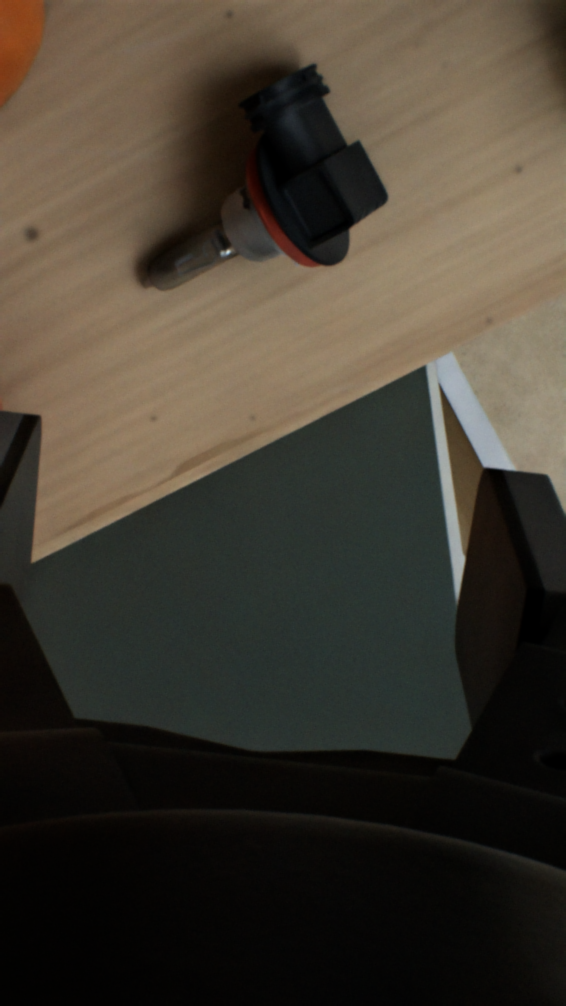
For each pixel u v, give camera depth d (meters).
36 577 1.161
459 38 0.390
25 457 0.181
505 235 0.407
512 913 0.062
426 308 0.415
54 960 0.057
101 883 0.061
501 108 0.396
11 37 0.355
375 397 1.122
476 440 1.301
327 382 0.423
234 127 0.399
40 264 0.413
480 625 0.185
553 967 0.060
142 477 0.434
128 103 0.398
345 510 0.991
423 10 0.388
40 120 0.400
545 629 0.162
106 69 0.395
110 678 0.960
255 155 0.382
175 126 0.399
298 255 0.383
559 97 0.394
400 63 0.392
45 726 0.113
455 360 1.288
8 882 0.062
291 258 0.383
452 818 0.103
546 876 0.065
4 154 0.403
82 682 0.975
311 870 0.062
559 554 0.170
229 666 0.896
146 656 0.960
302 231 0.380
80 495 0.436
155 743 0.127
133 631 0.999
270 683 0.856
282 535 1.007
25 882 0.062
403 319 0.416
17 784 0.101
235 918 0.059
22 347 0.421
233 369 0.422
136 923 0.059
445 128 0.398
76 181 0.405
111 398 0.426
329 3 0.388
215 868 0.062
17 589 0.188
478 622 0.186
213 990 0.055
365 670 0.818
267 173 0.377
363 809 0.120
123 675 0.954
